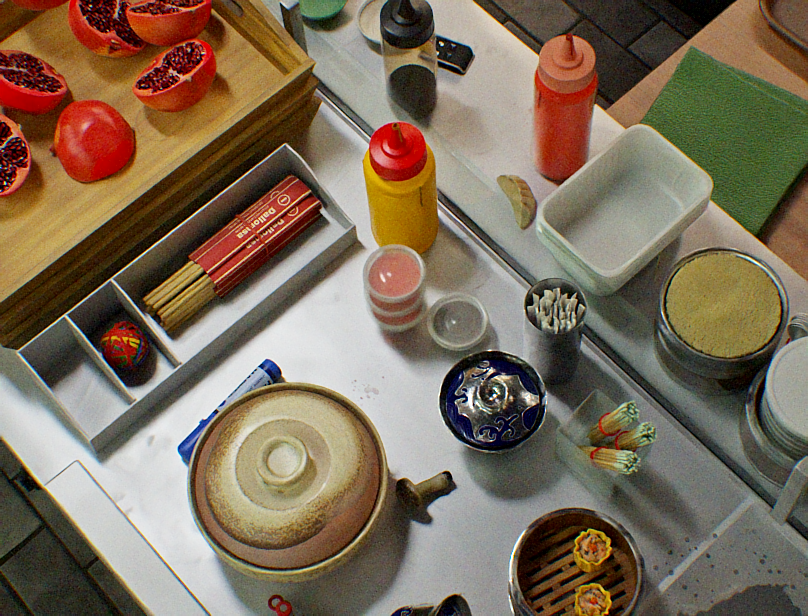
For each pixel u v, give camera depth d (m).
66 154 1.568
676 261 1.607
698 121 1.761
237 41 1.665
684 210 1.590
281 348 1.576
